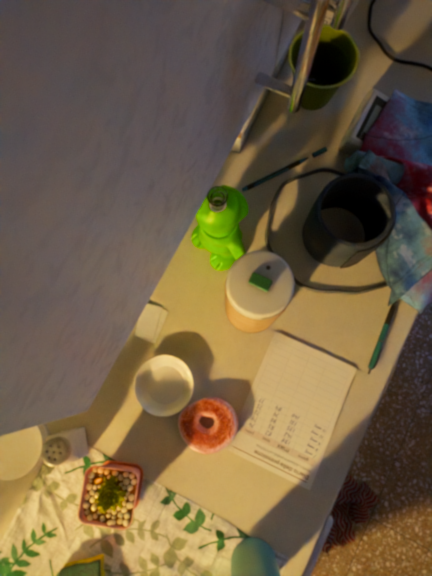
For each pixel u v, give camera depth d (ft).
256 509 2.612
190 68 0.890
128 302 1.252
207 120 1.147
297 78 1.302
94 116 0.645
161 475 2.652
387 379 2.732
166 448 2.678
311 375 2.727
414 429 5.496
